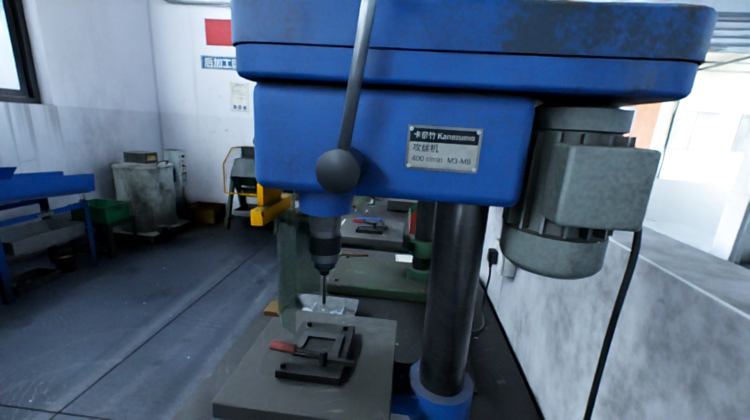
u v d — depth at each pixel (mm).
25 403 1552
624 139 345
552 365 676
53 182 2555
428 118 340
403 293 1070
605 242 378
